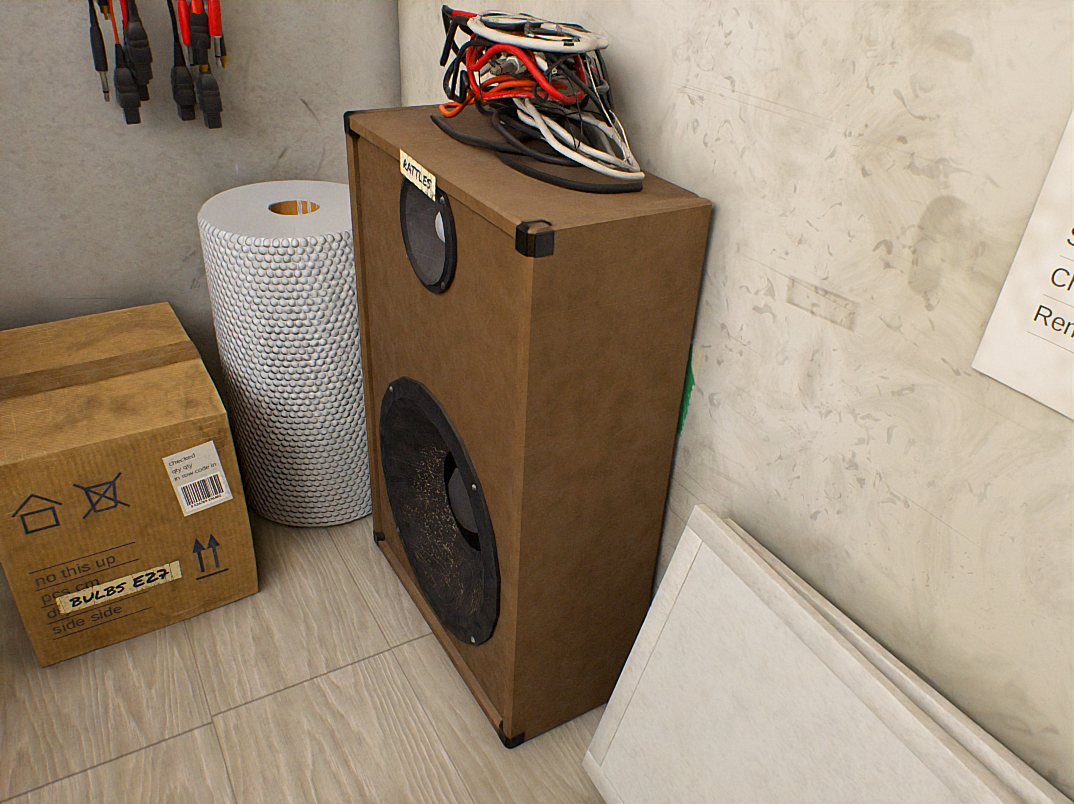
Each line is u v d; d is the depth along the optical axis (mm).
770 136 576
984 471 491
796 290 587
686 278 653
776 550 668
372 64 1090
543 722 847
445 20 772
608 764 753
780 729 591
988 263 460
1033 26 412
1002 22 424
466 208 650
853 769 542
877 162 507
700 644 655
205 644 936
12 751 813
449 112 763
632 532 773
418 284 773
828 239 552
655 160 689
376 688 896
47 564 842
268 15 1002
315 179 1124
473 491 763
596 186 628
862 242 529
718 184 631
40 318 1036
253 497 1110
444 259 734
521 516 684
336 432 1041
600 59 685
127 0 880
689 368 712
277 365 977
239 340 975
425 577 954
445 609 914
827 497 606
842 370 567
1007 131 435
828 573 623
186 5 918
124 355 956
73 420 841
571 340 621
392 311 851
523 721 828
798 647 576
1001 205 446
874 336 538
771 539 670
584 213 592
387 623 975
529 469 663
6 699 862
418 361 820
